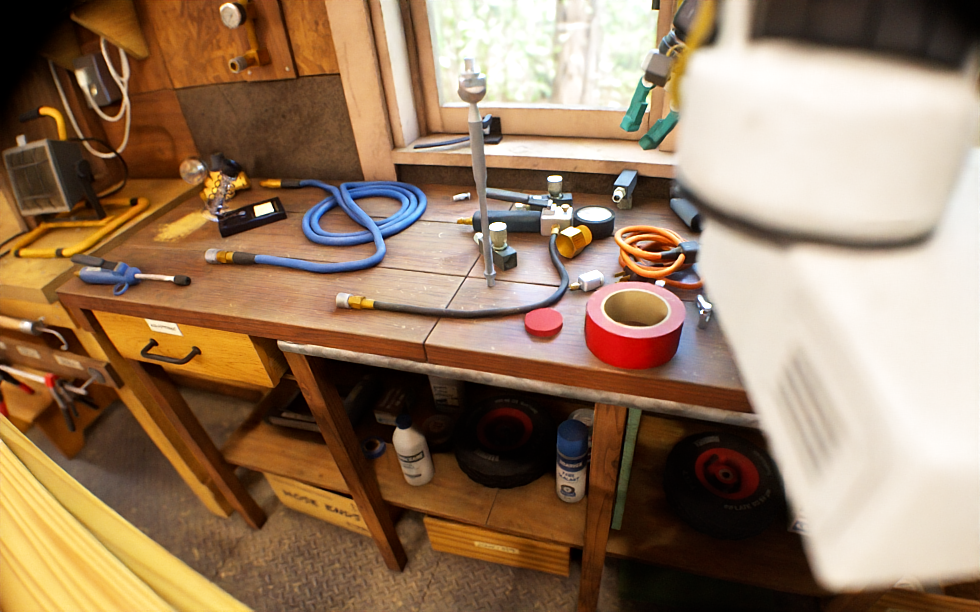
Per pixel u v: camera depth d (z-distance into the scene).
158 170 1.219
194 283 0.801
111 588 0.333
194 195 1.163
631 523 1.084
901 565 0.157
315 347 0.728
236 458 1.278
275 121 1.039
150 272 0.844
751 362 0.242
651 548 1.038
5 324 0.966
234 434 1.341
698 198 0.230
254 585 1.318
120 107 1.113
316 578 1.330
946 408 0.130
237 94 1.016
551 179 0.871
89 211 1.118
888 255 0.191
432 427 1.261
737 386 0.557
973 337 0.151
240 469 1.621
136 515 1.495
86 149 1.172
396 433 1.092
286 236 0.902
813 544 0.179
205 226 0.969
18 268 0.927
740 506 1.005
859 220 0.183
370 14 0.843
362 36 0.856
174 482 1.590
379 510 1.151
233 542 1.419
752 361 0.240
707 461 1.085
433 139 1.035
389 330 0.670
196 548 1.406
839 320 0.166
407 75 0.960
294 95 0.987
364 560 1.365
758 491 1.030
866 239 0.188
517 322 0.668
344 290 0.751
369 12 0.838
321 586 1.312
